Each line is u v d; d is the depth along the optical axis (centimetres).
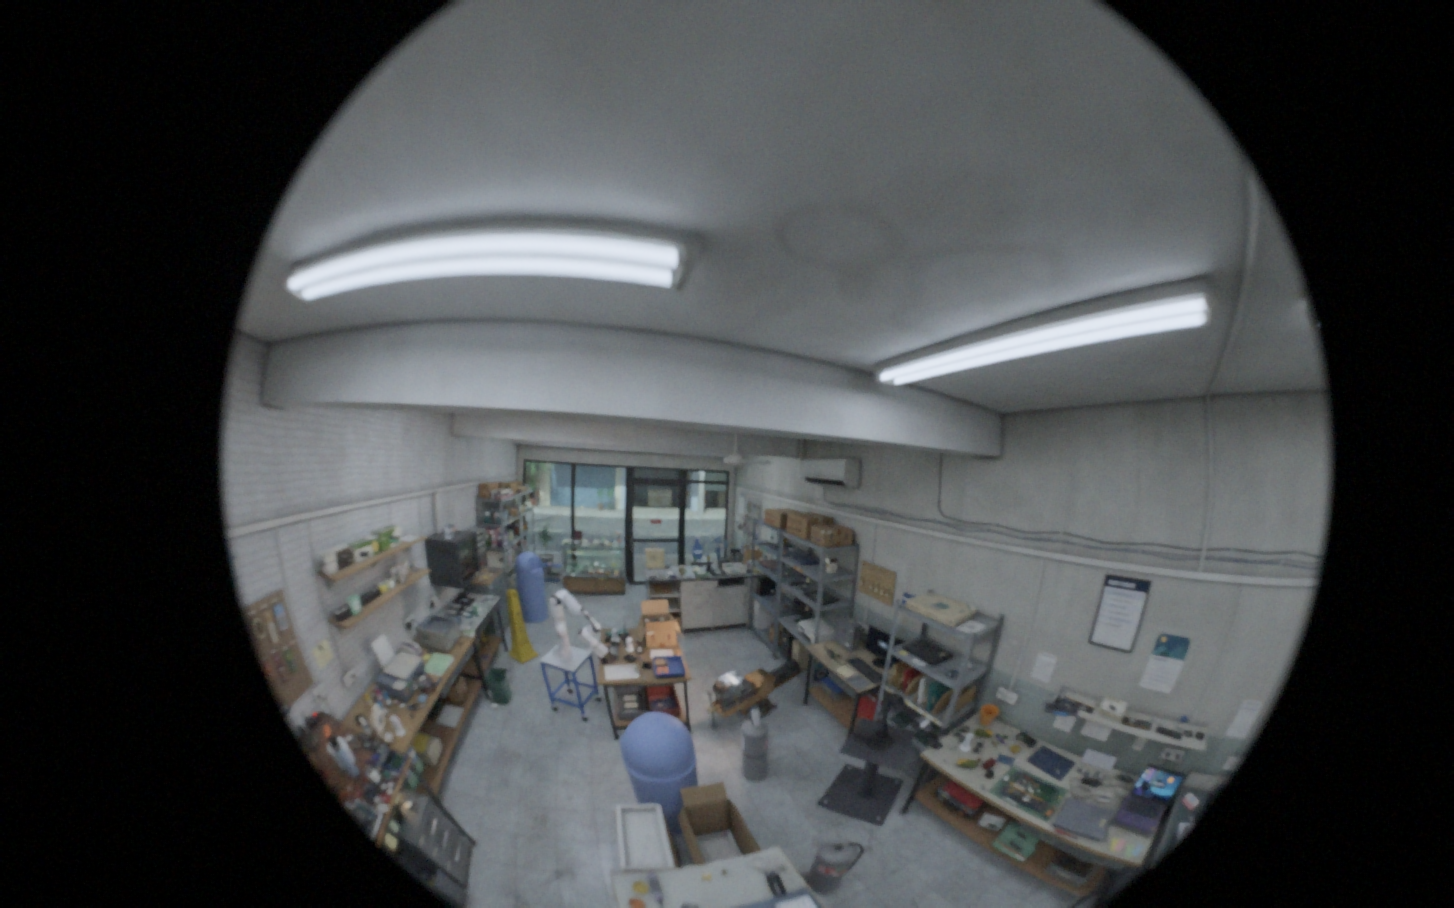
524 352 86.6
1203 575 58.5
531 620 371.4
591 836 93.0
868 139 30.1
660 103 23.8
